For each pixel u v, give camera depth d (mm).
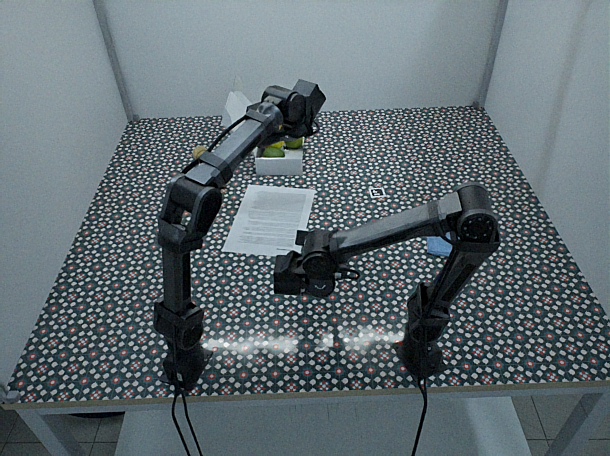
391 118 1854
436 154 1672
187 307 988
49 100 1305
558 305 1191
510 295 1218
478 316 1174
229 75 1804
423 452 1589
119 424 1935
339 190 1544
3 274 1077
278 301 1225
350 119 1858
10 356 1091
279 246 1368
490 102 1826
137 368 1097
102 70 1665
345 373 1073
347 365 1087
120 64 1767
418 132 1777
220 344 1137
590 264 1225
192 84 1823
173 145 1761
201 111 1895
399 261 1313
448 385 1045
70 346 1145
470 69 1812
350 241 875
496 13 1684
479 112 1868
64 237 1357
